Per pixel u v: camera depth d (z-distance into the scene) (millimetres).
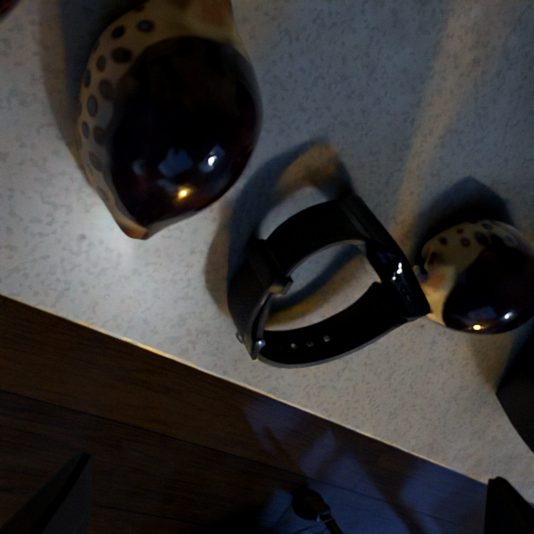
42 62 218
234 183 225
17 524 119
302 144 278
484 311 324
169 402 1592
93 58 214
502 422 465
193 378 1589
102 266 264
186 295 290
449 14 279
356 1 257
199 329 303
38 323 1329
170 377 1554
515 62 308
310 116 273
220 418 1699
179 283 285
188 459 1720
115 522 1711
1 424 1410
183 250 277
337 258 319
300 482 1987
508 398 427
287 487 1970
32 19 211
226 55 212
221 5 214
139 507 1724
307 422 1865
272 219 290
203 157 207
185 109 202
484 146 326
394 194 315
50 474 1537
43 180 237
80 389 1455
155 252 272
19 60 215
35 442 1472
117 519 1709
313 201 296
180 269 282
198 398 1629
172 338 298
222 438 1739
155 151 206
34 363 1371
